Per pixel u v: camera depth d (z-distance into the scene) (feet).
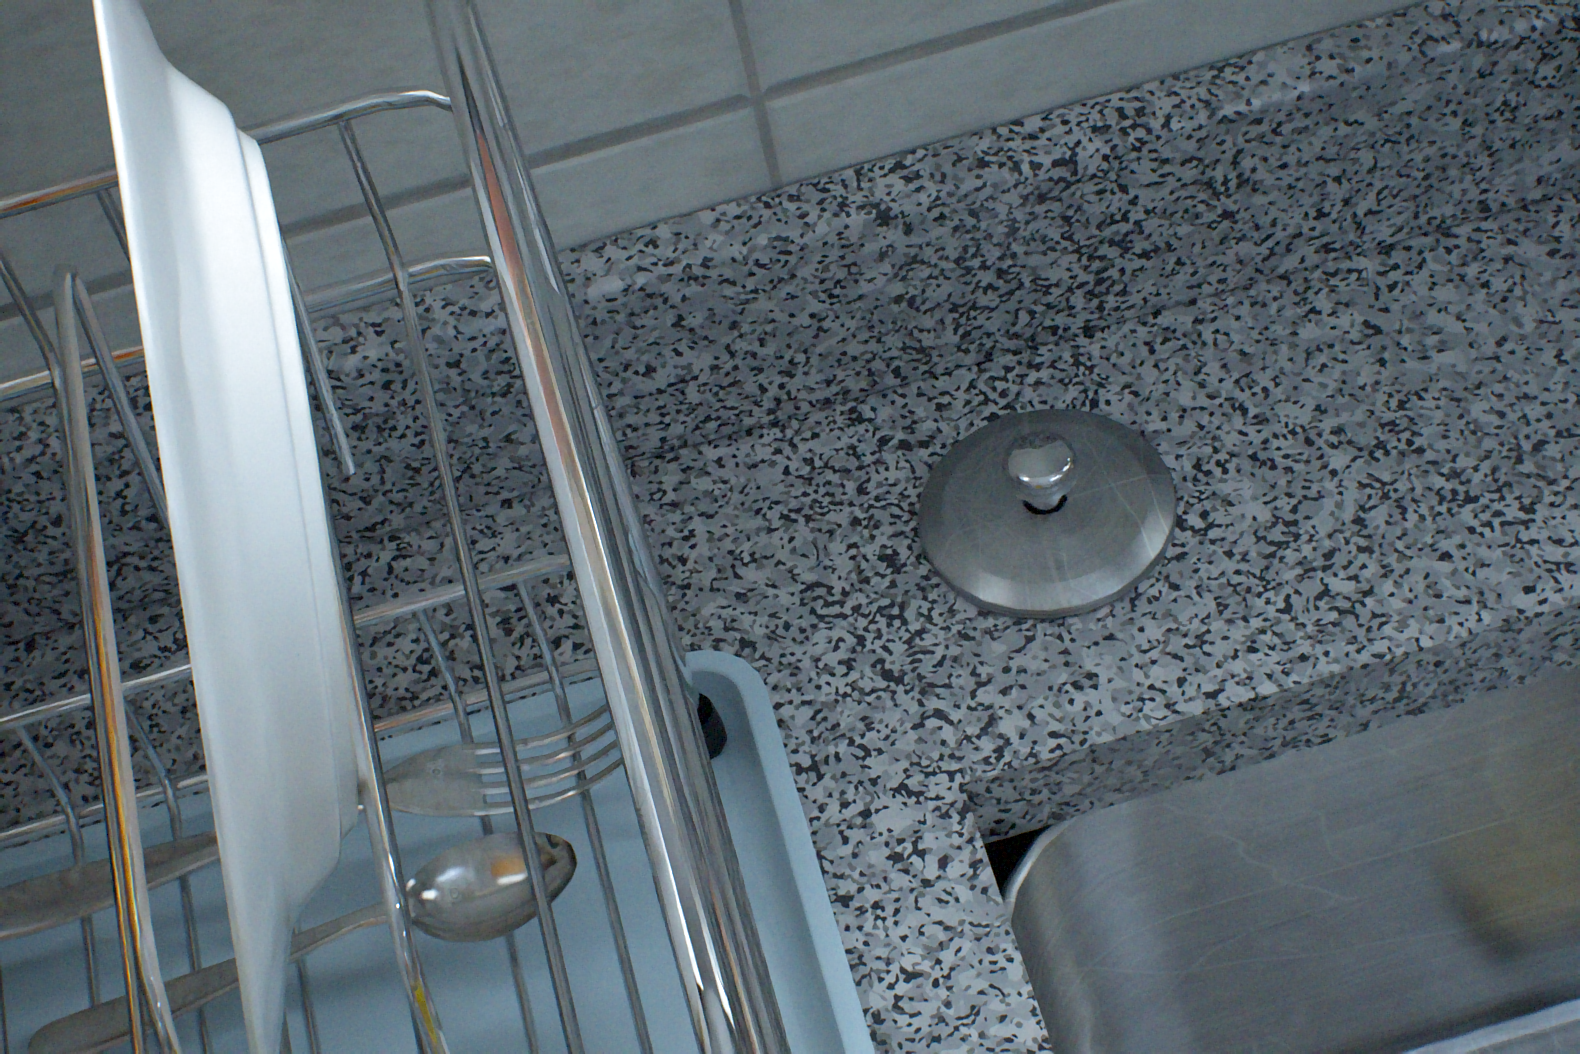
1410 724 2.584
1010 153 2.572
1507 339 2.662
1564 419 2.599
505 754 1.769
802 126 2.551
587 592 1.442
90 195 2.422
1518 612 2.485
